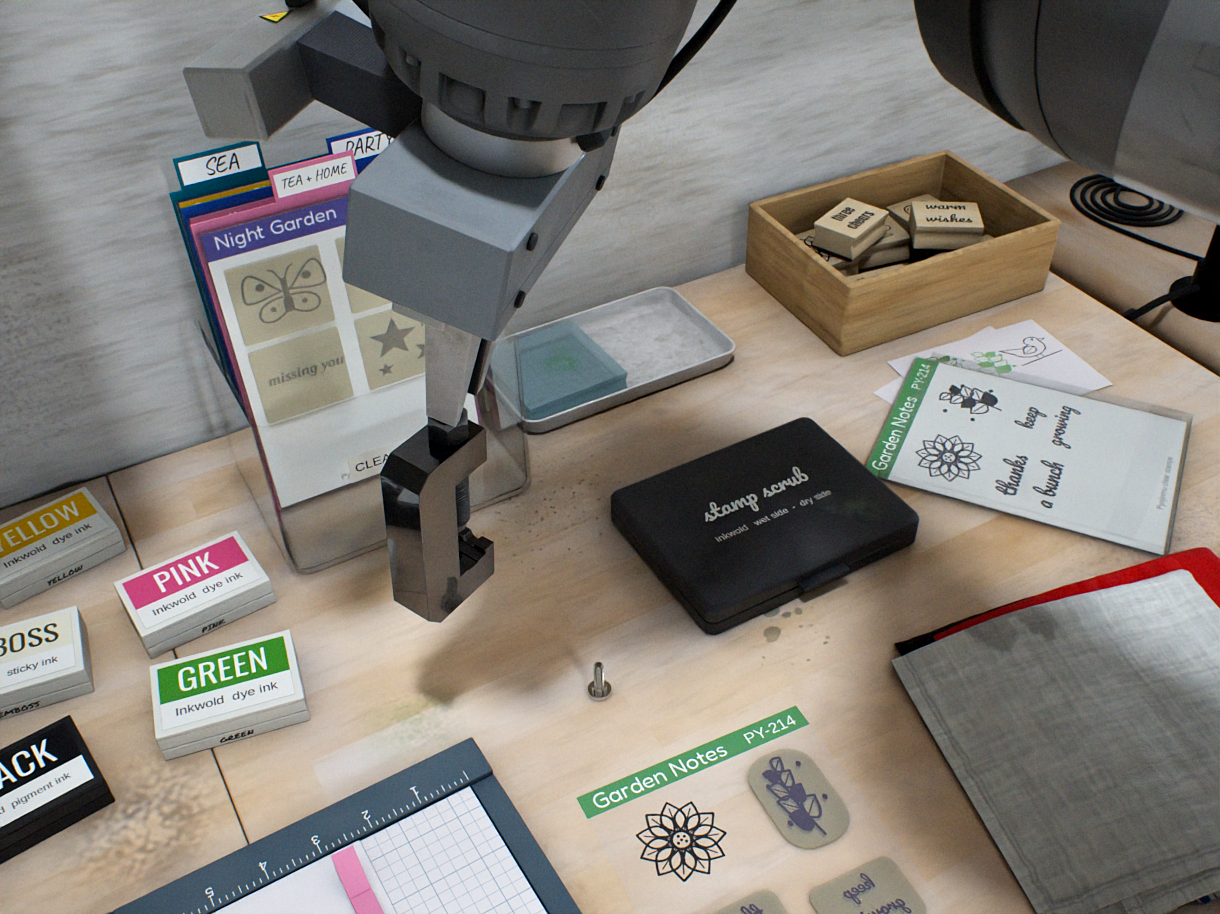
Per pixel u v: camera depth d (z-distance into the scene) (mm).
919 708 632
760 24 856
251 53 392
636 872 566
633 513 718
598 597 699
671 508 721
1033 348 874
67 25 633
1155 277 962
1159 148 244
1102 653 639
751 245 937
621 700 642
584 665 661
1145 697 617
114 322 741
